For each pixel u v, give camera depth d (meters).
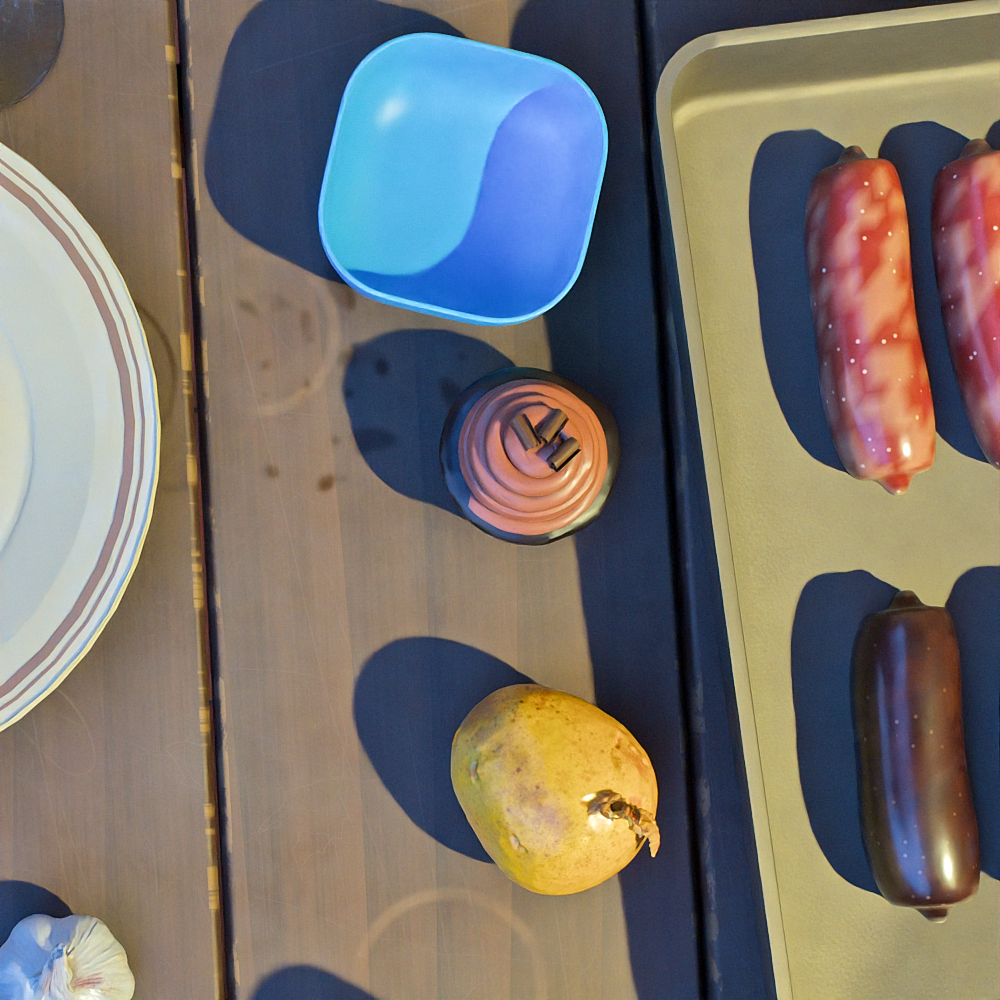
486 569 0.923
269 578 0.923
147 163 0.935
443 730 0.919
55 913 0.914
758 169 0.931
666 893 0.914
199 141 0.936
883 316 0.891
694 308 0.875
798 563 0.919
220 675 0.922
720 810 0.917
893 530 0.920
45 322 0.893
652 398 0.928
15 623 0.882
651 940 0.913
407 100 0.927
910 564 0.919
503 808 0.864
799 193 0.930
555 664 0.921
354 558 0.924
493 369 0.929
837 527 0.920
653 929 0.913
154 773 0.918
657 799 0.917
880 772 0.883
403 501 0.925
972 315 0.896
